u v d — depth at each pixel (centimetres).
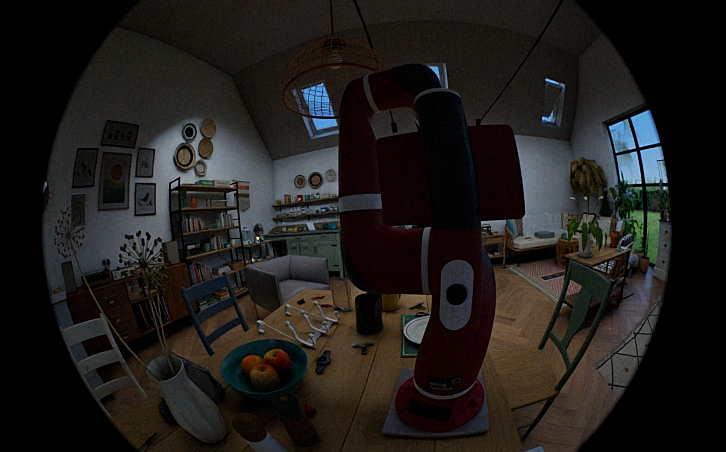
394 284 38.0
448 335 27.1
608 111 102.7
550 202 321.4
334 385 44.4
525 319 147.1
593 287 36.3
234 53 230.1
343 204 43.3
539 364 51.3
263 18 169.7
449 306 27.4
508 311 173.6
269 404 34.9
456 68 263.1
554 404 40.6
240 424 16.7
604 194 178.3
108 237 104.4
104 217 98.5
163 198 196.2
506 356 68.1
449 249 27.6
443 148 26.5
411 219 35.1
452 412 24.1
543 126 288.5
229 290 104.4
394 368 49.8
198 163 256.3
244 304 271.1
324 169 441.1
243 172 370.2
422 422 26.4
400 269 36.6
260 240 383.7
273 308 182.9
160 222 191.2
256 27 185.2
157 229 185.7
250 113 370.9
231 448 17.0
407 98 39.7
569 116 236.0
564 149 291.5
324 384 44.8
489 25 171.1
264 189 438.6
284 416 22.2
